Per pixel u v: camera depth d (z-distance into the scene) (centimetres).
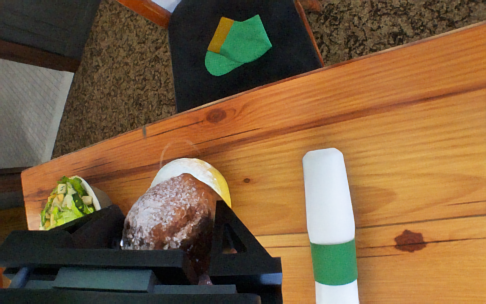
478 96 19.6
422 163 21.8
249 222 29.8
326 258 22.4
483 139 19.6
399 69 22.4
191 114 33.0
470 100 19.9
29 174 55.5
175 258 9.4
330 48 96.2
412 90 22.0
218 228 13.3
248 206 29.8
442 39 20.6
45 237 10.5
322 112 25.8
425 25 81.0
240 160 30.1
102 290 9.0
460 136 20.3
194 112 32.8
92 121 163.7
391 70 22.7
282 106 27.7
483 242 19.7
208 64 64.3
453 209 20.7
